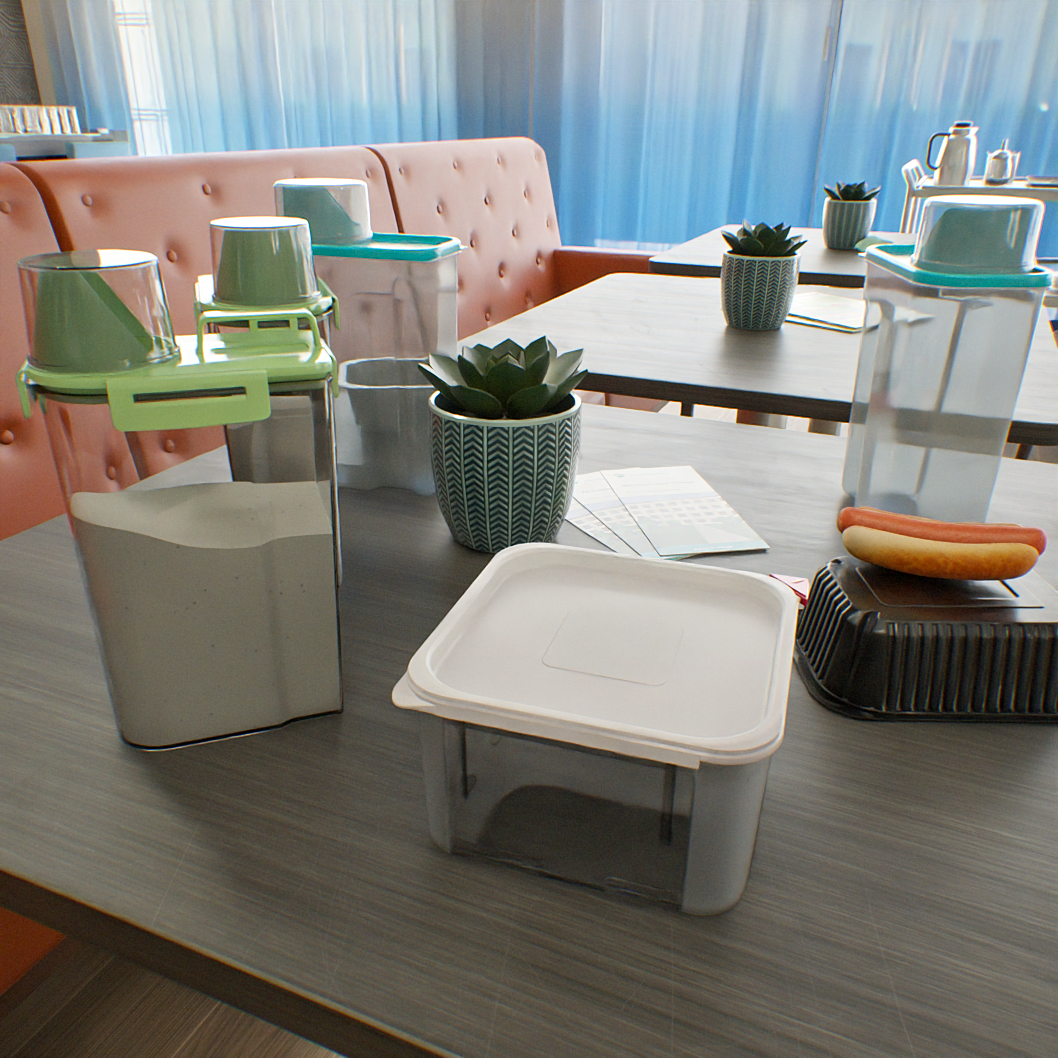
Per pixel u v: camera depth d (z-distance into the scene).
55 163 1.681
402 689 0.452
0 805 0.522
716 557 0.816
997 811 0.525
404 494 0.942
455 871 0.478
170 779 0.542
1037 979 0.425
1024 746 0.578
